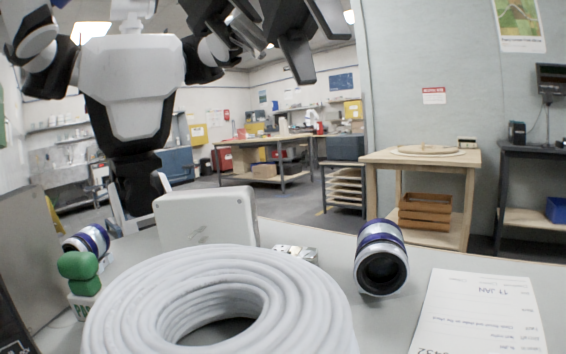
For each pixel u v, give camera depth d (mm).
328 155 3000
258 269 178
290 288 152
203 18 315
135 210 645
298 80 253
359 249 212
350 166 2748
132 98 522
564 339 104
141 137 582
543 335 116
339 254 303
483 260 237
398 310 194
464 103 1894
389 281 201
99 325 115
